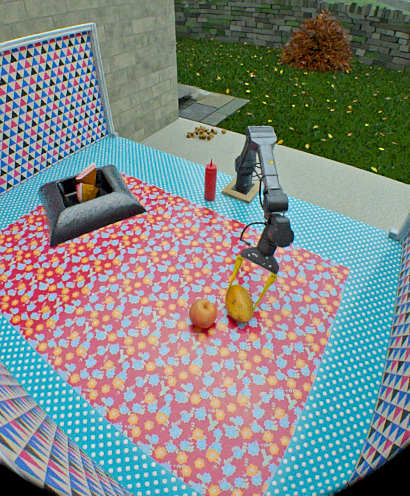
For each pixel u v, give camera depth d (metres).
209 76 5.612
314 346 0.756
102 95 1.594
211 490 0.510
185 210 1.207
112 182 1.228
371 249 1.024
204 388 0.682
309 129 3.747
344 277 0.932
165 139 3.226
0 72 1.104
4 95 1.154
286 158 2.878
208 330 0.803
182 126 3.487
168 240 1.074
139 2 2.470
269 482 0.517
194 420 0.625
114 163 1.508
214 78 5.531
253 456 0.562
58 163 1.517
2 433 0.243
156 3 2.638
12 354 0.736
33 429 0.377
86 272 0.963
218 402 0.656
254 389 0.677
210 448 0.578
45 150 1.425
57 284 0.923
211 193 1.222
